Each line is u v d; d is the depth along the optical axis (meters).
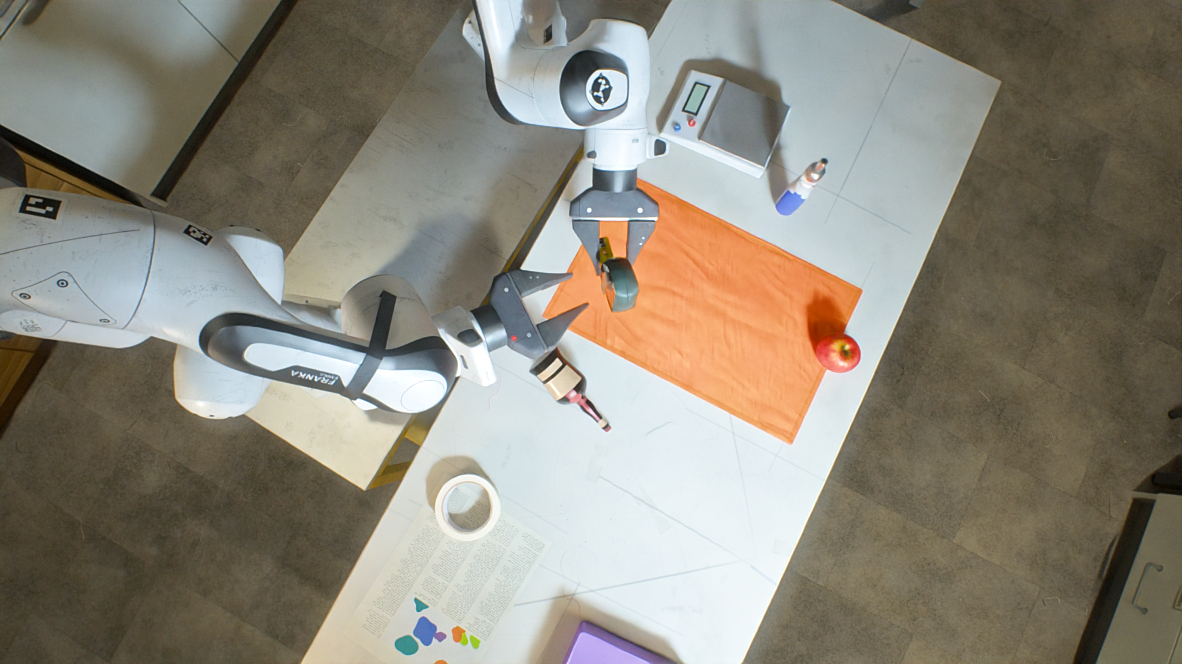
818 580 1.809
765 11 1.109
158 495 1.844
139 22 1.588
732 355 1.008
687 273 1.030
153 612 1.791
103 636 1.779
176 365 0.737
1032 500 1.845
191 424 1.879
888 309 1.022
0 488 1.846
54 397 1.891
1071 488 1.851
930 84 1.087
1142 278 1.956
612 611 0.946
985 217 1.987
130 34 1.581
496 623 0.943
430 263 1.145
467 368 0.767
